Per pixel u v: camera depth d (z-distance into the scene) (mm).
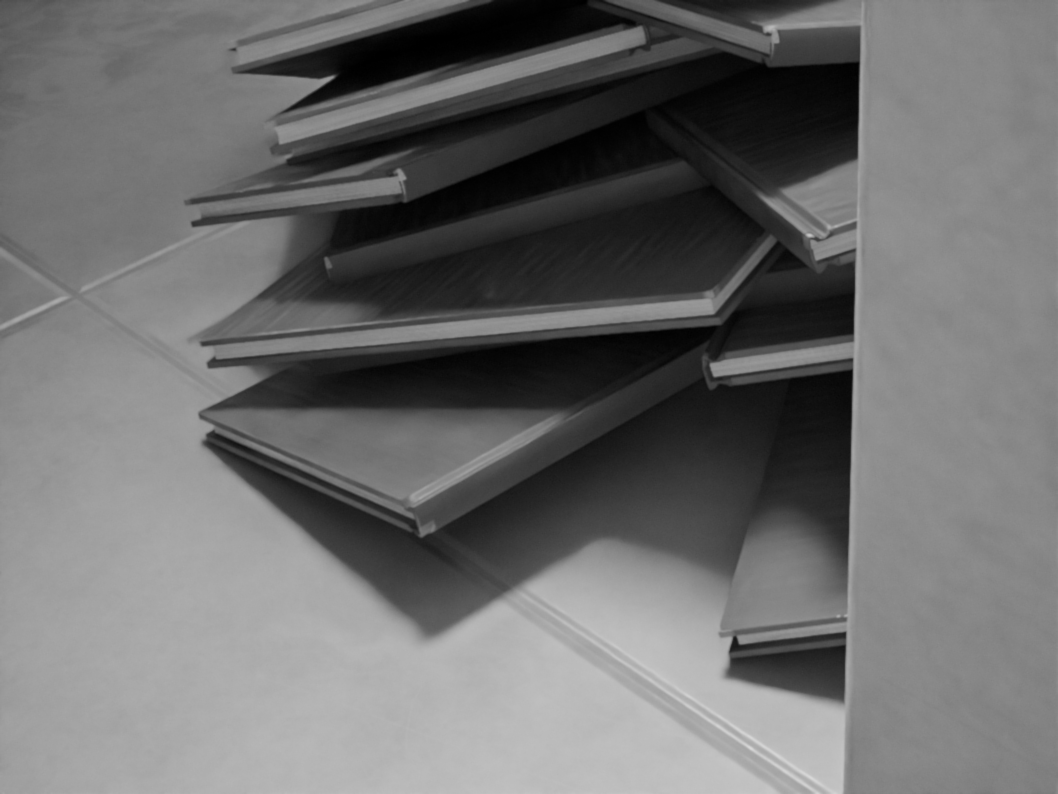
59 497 652
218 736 554
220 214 702
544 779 531
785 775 526
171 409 689
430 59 741
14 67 936
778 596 556
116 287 760
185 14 972
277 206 674
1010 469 129
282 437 633
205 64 922
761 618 552
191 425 680
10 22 981
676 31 608
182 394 696
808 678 556
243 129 863
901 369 133
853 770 158
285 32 669
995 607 136
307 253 771
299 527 629
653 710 550
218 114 877
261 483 650
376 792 532
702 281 576
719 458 643
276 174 704
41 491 655
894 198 127
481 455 589
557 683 562
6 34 969
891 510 140
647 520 619
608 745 540
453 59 702
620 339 644
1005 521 132
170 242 786
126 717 563
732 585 569
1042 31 112
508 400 620
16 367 719
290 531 628
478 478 580
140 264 773
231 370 707
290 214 664
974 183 121
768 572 567
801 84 664
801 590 554
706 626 577
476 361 654
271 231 787
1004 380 126
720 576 595
